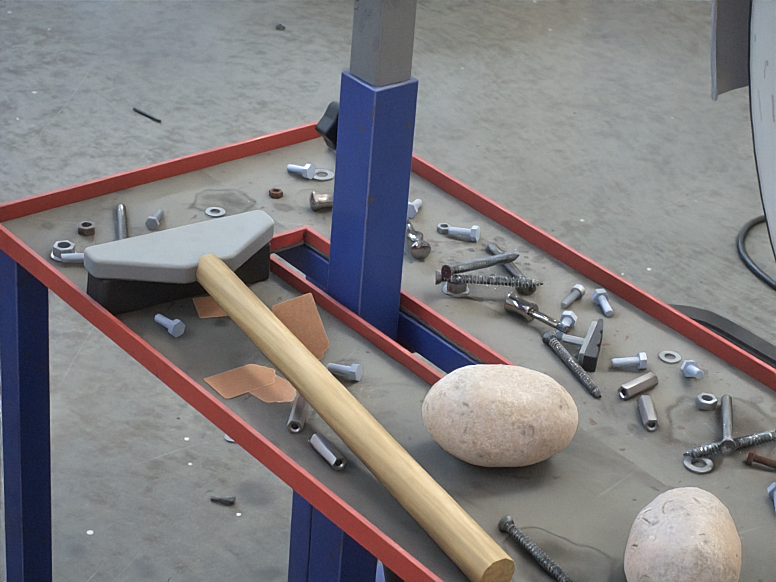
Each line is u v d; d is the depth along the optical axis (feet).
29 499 5.506
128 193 5.376
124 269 4.728
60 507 7.260
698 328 4.876
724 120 10.726
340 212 4.796
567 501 4.269
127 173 5.379
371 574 5.311
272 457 4.289
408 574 3.991
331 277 4.898
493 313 4.951
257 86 10.670
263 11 11.613
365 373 4.663
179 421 7.809
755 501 4.319
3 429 5.455
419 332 4.915
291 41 11.248
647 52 11.490
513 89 10.882
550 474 4.354
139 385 8.014
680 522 3.869
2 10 11.349
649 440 4.500
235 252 4.805
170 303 4.880
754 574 4.089
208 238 4.851
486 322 4.910
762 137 3.676
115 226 5.206
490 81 10.955
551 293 5.061
